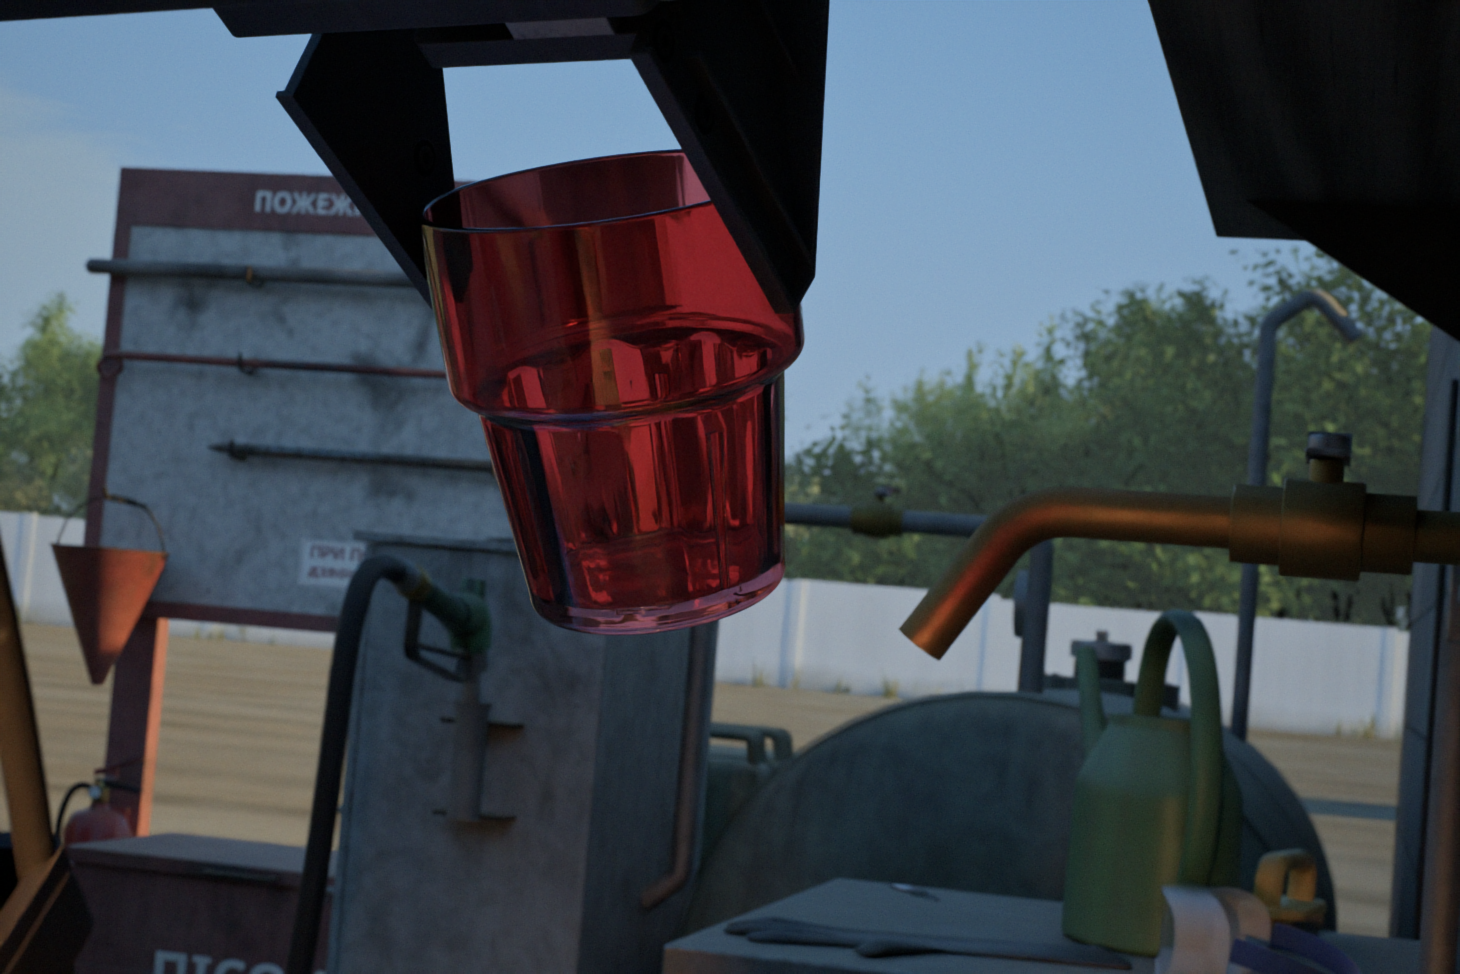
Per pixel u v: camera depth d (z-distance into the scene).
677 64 0.481
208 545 5.474
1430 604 3.903
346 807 3.312
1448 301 1.191
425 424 5.372
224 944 4.908
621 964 3.420
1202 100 1.014
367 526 5.387
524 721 3.259
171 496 5.504
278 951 4.880
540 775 3.248
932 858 3.161
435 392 5.372
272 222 5.487
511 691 3.266
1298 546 0.990
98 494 5.540
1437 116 1.007
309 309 5.457
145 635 5.516
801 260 0.528
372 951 3.286
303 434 5.439
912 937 2.102
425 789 3.285
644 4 0.460
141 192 5.569
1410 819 4.097
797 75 0.518
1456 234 1.192
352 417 5.414
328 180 5.462
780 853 3.239
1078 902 2.209
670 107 0.480
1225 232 1.313
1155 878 2.141
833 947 2.027
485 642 3.166
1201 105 1.023
